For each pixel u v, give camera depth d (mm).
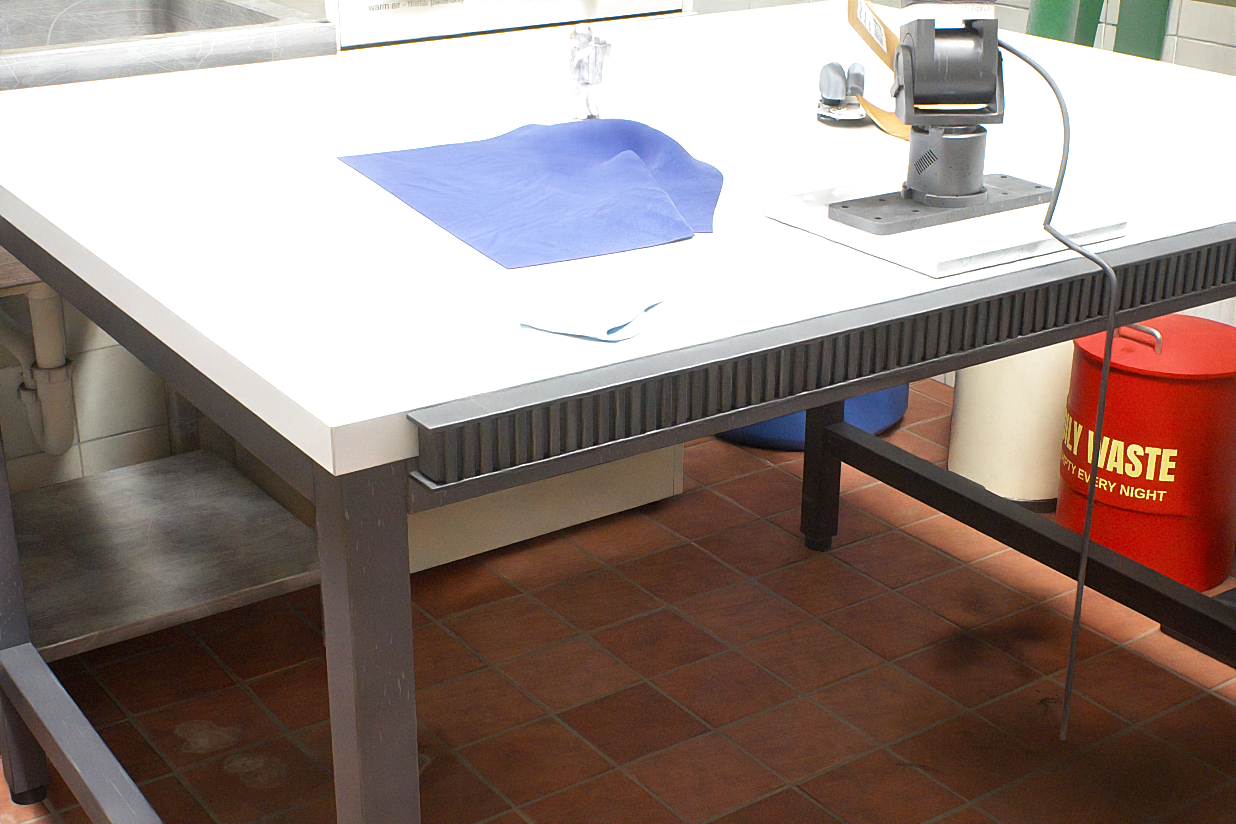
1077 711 2416
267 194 1555
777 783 2250
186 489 2725
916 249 1357
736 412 1204
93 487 2730
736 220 1486
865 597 2720
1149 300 1422
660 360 1179
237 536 2573
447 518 2747
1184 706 2431
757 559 2837
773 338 1220
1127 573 2311
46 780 2200
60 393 2467
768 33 2322
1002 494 2999
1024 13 3186
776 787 2242
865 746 2331
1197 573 2721
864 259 1384
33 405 2539
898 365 1285
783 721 2388
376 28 2413
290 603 2693
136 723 2377
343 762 1194
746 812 2191
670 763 2291
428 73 2061
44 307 2420
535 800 2216
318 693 2450
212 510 2655
